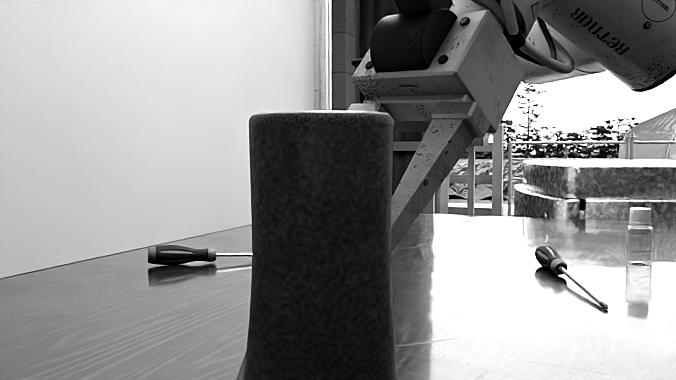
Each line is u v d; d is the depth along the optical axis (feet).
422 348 2.081
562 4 1.510
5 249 3.215
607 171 5.943
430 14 1.257
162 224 4.329
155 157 4.248
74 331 2.280
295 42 6.020
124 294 2.852
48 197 3.454
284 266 0.708
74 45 3.592
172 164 4.411
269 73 5.592
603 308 2.559
